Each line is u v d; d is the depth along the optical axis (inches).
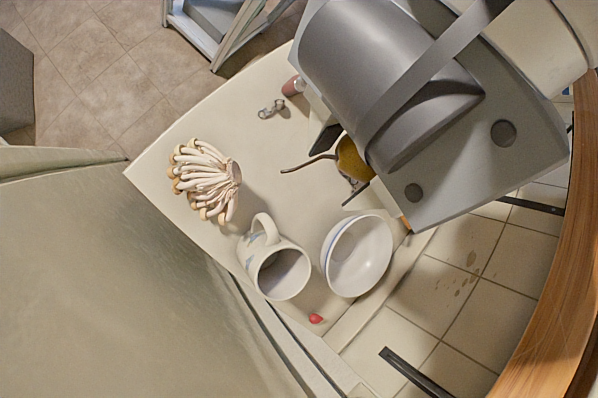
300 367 19.30
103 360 5.06
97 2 25.16
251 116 13.00
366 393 14.33
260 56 43.99
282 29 44.43
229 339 14.51
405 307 17.85
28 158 7.83
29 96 22.85
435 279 17.88
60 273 6.03
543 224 13.92
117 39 29.93
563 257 2.60
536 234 13.96
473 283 15.46
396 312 18.02
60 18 22.32
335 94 2.25
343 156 4.86
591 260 2.15
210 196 10.90
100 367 4.74
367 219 17.16
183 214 12.38
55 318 4.52
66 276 6.24
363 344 17.63
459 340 13.31
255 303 29.21
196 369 8.79
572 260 2.44
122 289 9.11
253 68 12.33
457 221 20.21
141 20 30.92
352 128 2.40
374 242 18.41
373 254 18.54
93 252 9.05
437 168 2.31
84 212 10.73
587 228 2.46
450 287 16.54
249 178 13.79
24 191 6.40
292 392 13.80
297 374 18.89
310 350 20.15
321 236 17.23
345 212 17.84
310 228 16.62
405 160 2.30
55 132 28.59
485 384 10.09
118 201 17.28
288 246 11.57
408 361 14.51
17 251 4.53
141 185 10.96
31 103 23.78
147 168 10.94
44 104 26.07
